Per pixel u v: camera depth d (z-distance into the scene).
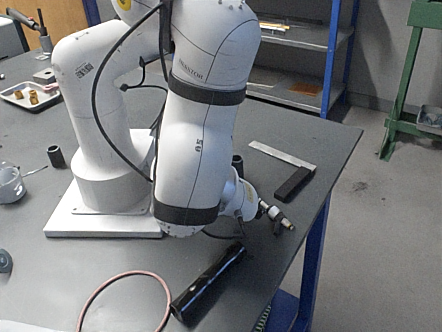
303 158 0.724
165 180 0.382
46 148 0.785
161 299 0.485
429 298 1.358
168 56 3.323
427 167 1.976
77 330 0.451
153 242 0.564
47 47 1.213
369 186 1.869
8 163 0.738
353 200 1.790
